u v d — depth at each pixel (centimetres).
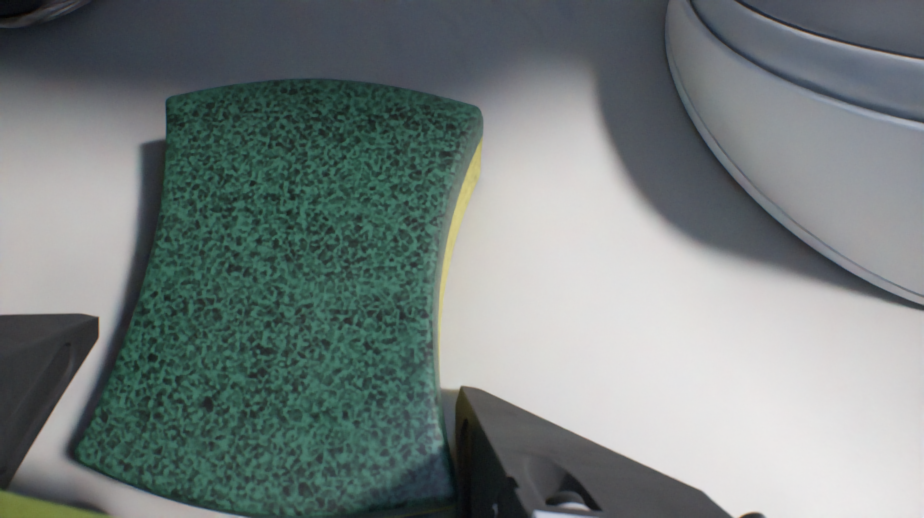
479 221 16.2
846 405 14.4
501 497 9.3
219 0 19.1
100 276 15.7
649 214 16.3
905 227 12.9
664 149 17.0
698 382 14.7
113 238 16.1
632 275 15.6
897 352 14.8
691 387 14.6
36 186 16.8
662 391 14.6
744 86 13.8
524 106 17.5
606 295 15.5
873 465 13.8
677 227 16.1
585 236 16.0
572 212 16.3
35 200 16.6
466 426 13.0
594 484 9.3
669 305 15.4
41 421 11.0
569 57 18.1
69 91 17.9
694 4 15.3
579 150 17.0
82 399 14.6
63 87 18.0
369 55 18.2
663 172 16.7
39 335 10.7
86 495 13.7
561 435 11.6
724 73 14.3
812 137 12.9
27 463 14.0
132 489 13.8
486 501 9.9
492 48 18.2
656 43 18.3
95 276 15.7
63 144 17.2
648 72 17.9
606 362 14.9
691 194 16.5
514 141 17.1
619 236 16.0
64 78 18.1
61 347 11.4
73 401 14.6
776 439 14.1
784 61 12.6
